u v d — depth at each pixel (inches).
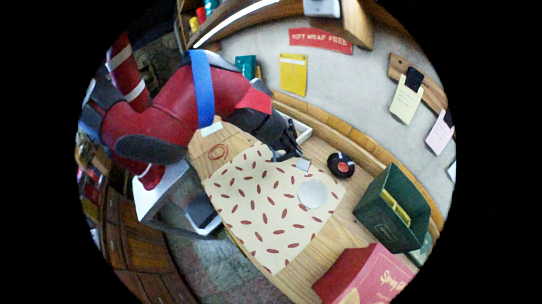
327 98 13.46
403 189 7.00
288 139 11.67
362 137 11.83
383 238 6.46
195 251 34.33
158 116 3.85
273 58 15.53
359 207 8.94
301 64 12.83
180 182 19.61
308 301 5.04
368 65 6.71
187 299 14.93
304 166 14.08
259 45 15.31
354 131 12.43
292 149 12.04
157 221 17.61
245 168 15.00
